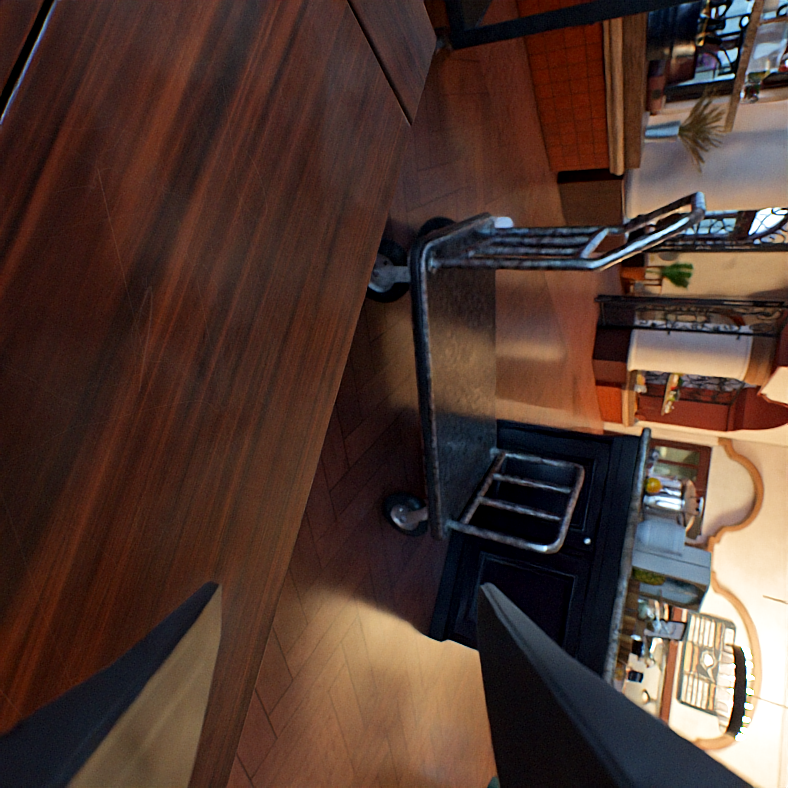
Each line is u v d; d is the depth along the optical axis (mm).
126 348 163
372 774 2278
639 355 7396
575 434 2670
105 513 164
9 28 125
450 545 2782
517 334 3478
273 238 216
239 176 194
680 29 2537
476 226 1692
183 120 170
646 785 52
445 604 2701
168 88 163
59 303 143
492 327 2001
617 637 2293
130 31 150
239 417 212
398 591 2258
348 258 267
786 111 3488
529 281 3576
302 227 231
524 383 3859
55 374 145
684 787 52
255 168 201
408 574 2334
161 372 176
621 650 2509
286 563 255
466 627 2642
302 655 1633
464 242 1617
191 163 175
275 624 1482
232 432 210
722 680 8101
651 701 9424
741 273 9595
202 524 202
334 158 245
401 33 283
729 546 9481
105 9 143
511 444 2800
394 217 1776
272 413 230
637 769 54
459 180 2237
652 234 1153
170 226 171
